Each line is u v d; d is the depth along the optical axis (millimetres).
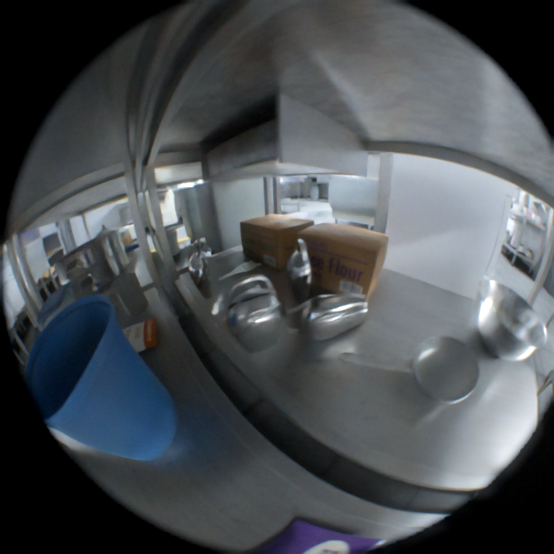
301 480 132
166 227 3004
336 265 544
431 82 89
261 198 1272
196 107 220
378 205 1714
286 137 281
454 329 371
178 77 89
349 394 278
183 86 103
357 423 220
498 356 220
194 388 279
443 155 368
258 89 202
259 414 398
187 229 1599
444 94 100
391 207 718
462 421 139
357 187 1791
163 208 2635
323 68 137
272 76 162
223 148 432
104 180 347
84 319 159
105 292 508
